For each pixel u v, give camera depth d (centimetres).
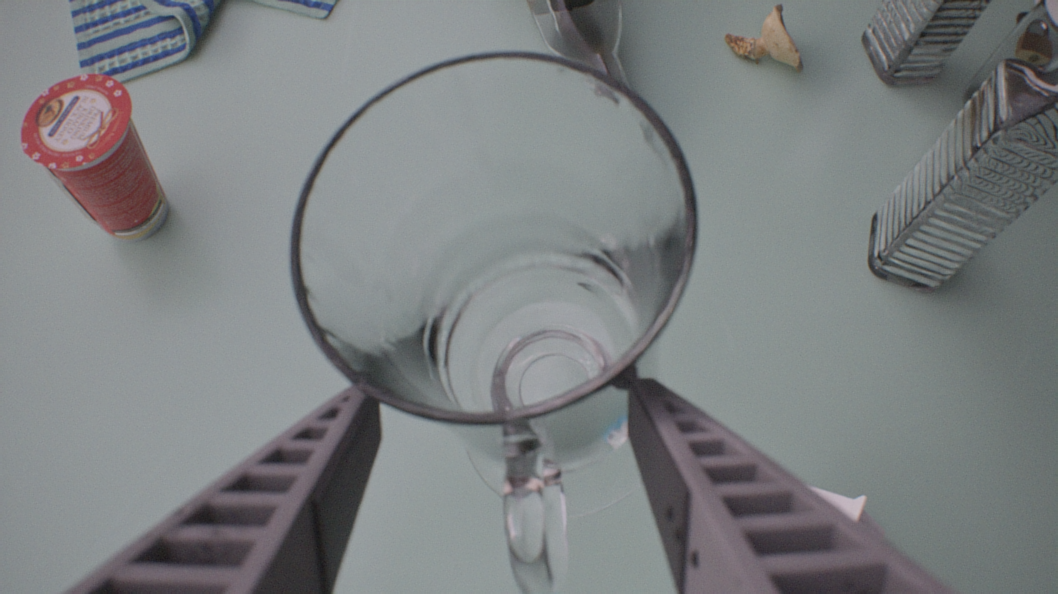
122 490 47.0
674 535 11.2
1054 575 50.0
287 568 9.5
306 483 11.1
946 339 56.4
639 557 48.5
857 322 56.2
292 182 56.5
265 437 49.3
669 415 13.9
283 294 53.1
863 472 51.9
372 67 61.1
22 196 54.2
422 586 46.7
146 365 50.3
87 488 46.8
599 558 48.3
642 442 14.5
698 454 12.8
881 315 56.7
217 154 56.9
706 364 53.9
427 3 64.2
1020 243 60.6
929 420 53.8
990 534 50.9
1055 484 52.7
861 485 51.5
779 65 65.1
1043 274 59.7
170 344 51.0
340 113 59.1
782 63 65.2
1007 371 55.9
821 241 58.6
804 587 8.6
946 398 54.6
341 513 12.2
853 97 64.6
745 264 57.2
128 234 52.3
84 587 8.0
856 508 39.6
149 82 58.9
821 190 60.4
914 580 8.1
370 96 60.0
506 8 64.7
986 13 71.2
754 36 66.1
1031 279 59.3
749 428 52.4
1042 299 58.7
